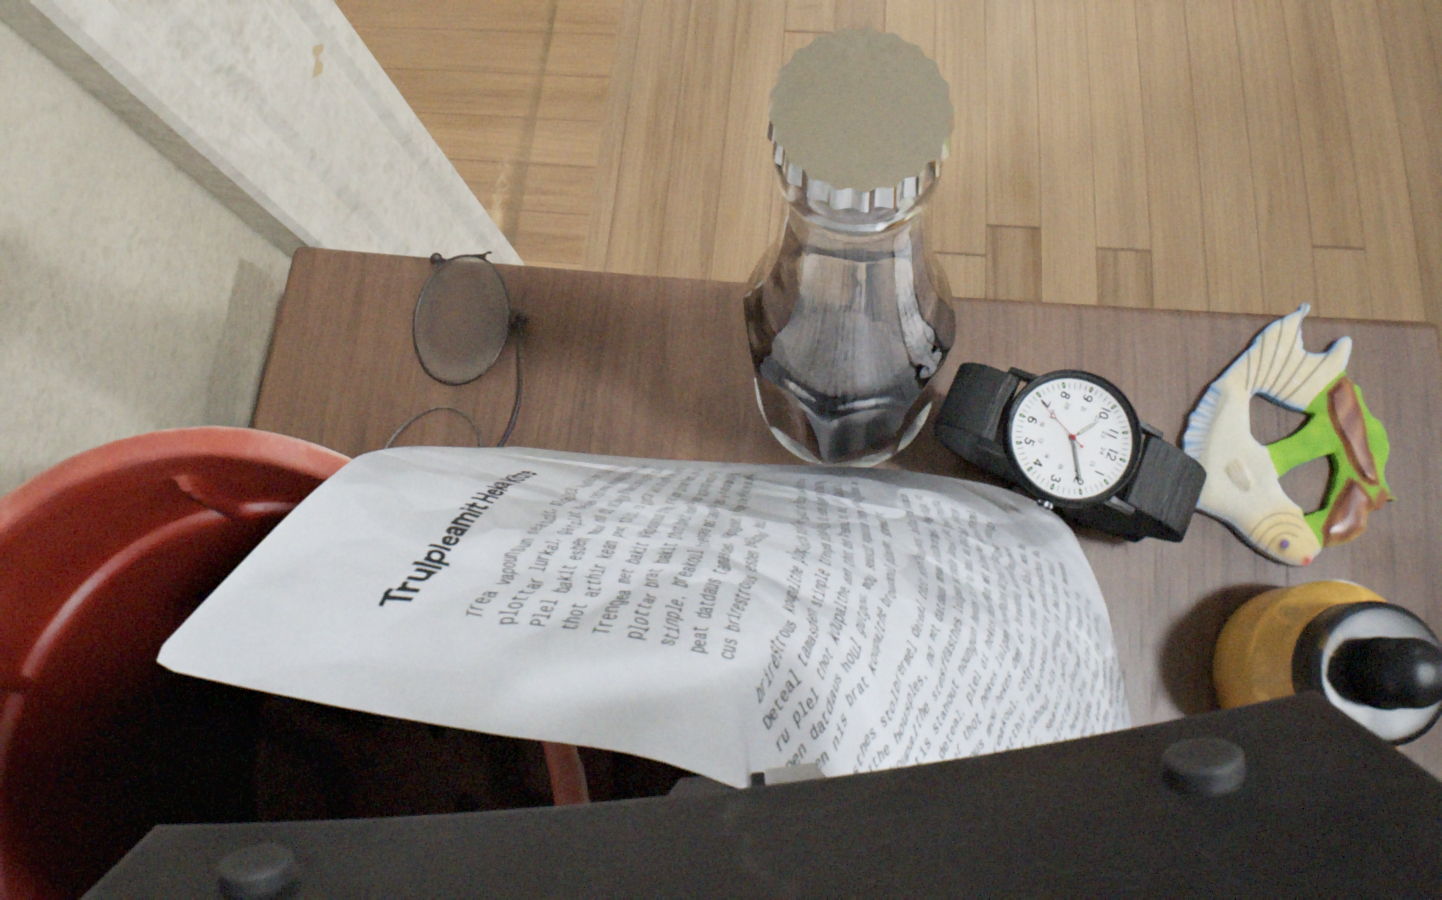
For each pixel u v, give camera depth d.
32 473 0.326
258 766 0.345
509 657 0.158
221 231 0.431
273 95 0.433
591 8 1.402
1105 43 1.265
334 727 0.344
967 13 1.312
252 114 0.424
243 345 0.450
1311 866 0.063
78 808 0.267
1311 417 0.338
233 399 0.443
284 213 0.440
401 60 1.417
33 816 0.251
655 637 0.164
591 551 0.194
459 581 0.180
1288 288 1.110
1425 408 0.333
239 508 0.263
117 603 0.271
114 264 0.365
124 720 0.288
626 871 0.079
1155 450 0.296
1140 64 1.246
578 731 0.142
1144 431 0.299
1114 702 0.271
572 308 0.400
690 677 0.154
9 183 0.314
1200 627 0.319
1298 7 1.241
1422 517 0.319
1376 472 0.323
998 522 0.303
